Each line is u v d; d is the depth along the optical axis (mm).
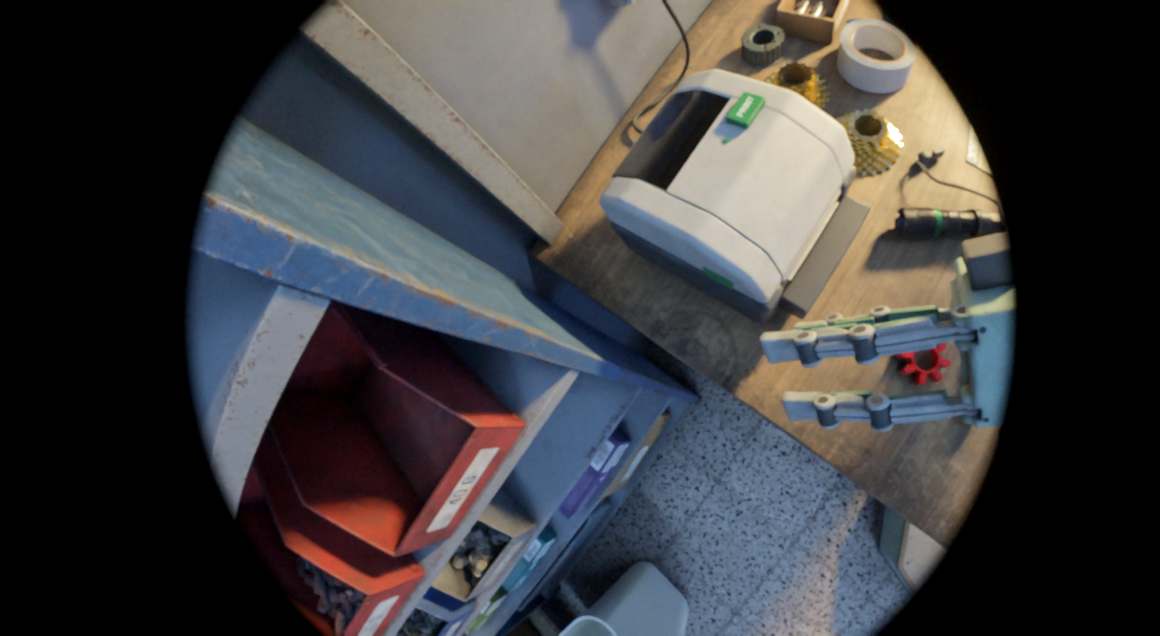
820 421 254
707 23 573
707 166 334
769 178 319
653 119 563
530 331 258
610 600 867
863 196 419
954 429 327
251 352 122
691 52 570
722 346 442
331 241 136
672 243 359
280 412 335
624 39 511
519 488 604
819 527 1038
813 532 1040
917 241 384
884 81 414
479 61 378
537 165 525
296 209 139
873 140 396
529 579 837
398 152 369
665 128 371
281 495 309
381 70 278
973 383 175
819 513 1048
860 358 213
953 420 330
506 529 516
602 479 798
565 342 318
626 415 850
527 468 608
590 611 809
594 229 554
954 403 192
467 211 477
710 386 1268
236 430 129
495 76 402
